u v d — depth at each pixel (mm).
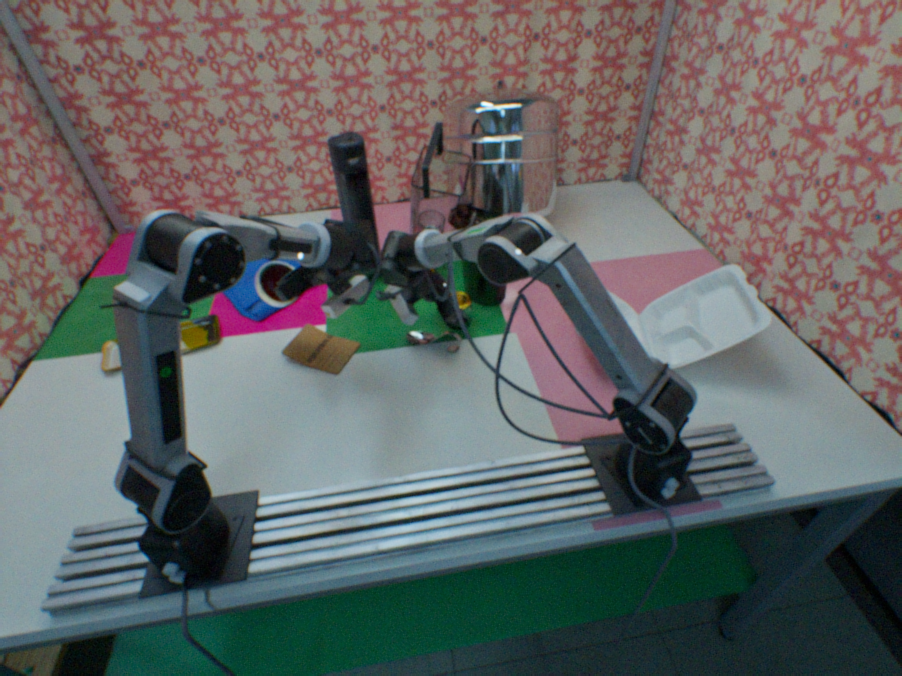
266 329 1035
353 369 939
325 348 979
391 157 1369
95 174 1249
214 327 1035
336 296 795
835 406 839
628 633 1293
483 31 1207
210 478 769
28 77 1101
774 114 965
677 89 1253
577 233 1290
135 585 620
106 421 861
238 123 1250
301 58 1182
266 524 676
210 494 578
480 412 851
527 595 1150
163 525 535
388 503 695
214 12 1093
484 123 1086
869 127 784
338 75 1209
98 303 1121
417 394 887
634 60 1307
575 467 738
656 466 629
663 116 1342
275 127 1266
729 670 1225
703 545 1225
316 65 1195
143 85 1161
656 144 1393
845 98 822
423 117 1316
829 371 899
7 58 1048
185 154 1279
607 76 1316
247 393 900
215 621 1127
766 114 992
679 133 1283
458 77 1263
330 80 1212
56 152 1169
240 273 505
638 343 620
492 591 1159
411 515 680
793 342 959
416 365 942
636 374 604
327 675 1242
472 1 1160
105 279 1193
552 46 1251
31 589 650
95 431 845
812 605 1330
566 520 677
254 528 672
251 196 1378
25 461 803
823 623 1297
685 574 1175
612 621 1315
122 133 1227
